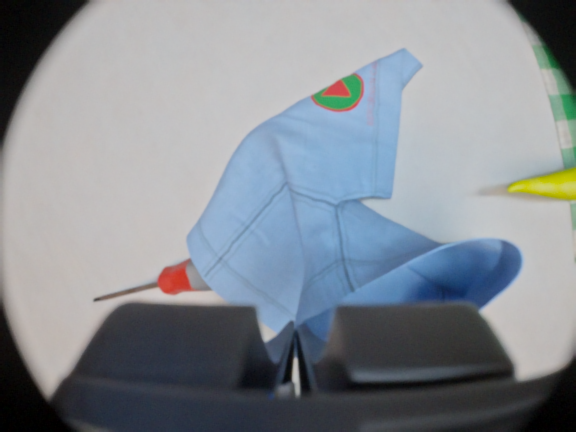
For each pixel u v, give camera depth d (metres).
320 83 0.211
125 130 0.243
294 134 0.179
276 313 0.221
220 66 0.223
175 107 0.232
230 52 0.220
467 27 0.187
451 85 0.194
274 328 0.224
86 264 0.264
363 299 0.183
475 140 0.195
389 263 0.143
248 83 0.220
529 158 0.189
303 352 0.080
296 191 0.179
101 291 0.263
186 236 0.241
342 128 0.186
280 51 0.213
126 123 0.242
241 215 0.198
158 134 0.237
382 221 0.190
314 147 0.176
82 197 0.258
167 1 0.225
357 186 0.180
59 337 0.283
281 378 0.059
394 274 0.195
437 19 0.191
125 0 0.233
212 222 0.203
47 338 0.288
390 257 0.152
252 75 0.219
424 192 0.205
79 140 0.253
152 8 0.229
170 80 0.231
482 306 0.126
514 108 0.187
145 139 0.240
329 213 0.168
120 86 0.240
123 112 0.242
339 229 0.160
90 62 0.245
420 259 0.208
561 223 0.188
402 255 0.149
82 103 0.250
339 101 0.191
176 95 0.231
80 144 0.253
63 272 0.271
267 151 0.199
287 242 0.211
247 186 0.202
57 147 0.259
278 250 0.207
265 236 0.202
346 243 0.156
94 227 0.258
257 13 0.213
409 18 0.194
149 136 0.239
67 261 0.269
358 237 0.165
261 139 0.192
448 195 0.202
